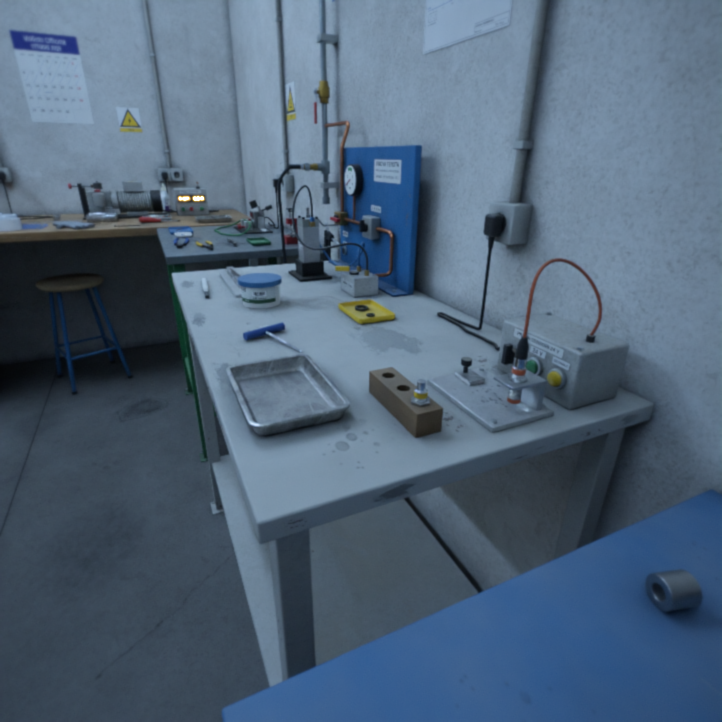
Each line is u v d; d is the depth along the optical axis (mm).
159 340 3238
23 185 2595
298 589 535
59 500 1762
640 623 441
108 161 2721
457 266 1084
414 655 410
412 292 1204
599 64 685
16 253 2700
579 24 703
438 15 997
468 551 1247
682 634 432
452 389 695
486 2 865
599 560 510
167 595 1388
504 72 855
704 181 584
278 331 939
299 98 1861
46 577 1441
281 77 1975
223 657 1219
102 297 2981
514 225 842
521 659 408
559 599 464
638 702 377
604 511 811
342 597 1142
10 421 2277
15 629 1282
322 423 616
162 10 2564
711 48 554
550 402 679
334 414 611
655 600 458
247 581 1181
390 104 1237
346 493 488
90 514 1696
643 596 469
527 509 998
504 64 852
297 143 1973
